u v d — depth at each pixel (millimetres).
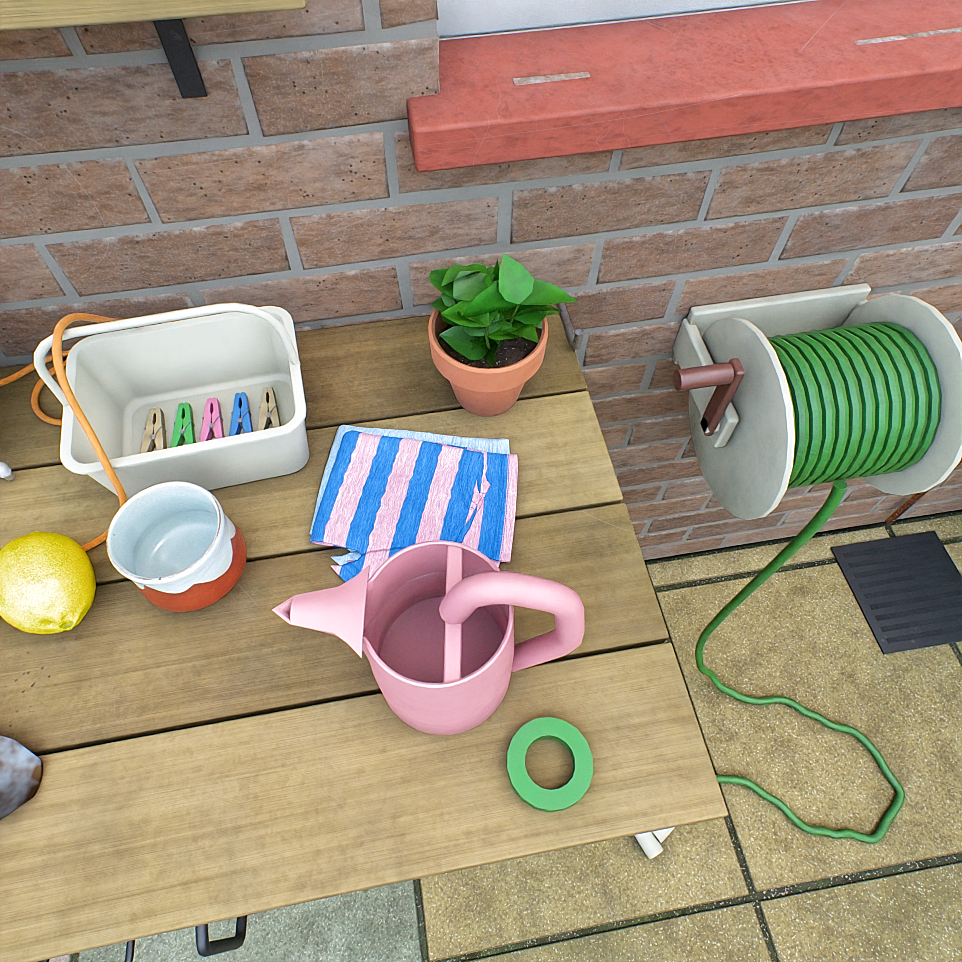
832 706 1449
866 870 1300
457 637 460
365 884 508
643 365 973
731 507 881
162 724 567
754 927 1251
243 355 719
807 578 1597
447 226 712
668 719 567
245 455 634
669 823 528
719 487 907
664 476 1271
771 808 1350
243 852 519
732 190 736
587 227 743
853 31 641
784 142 697
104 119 565
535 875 1291
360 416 728
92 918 499
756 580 1056
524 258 766
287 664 591
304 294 755
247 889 507
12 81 532
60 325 553
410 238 716
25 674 588
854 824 1336
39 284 689
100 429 662
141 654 597
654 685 581
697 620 1545
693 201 740
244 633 606
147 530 610
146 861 516
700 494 1367
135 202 631
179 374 719
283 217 672
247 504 673
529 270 783
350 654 596
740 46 630
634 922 1258
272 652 597
